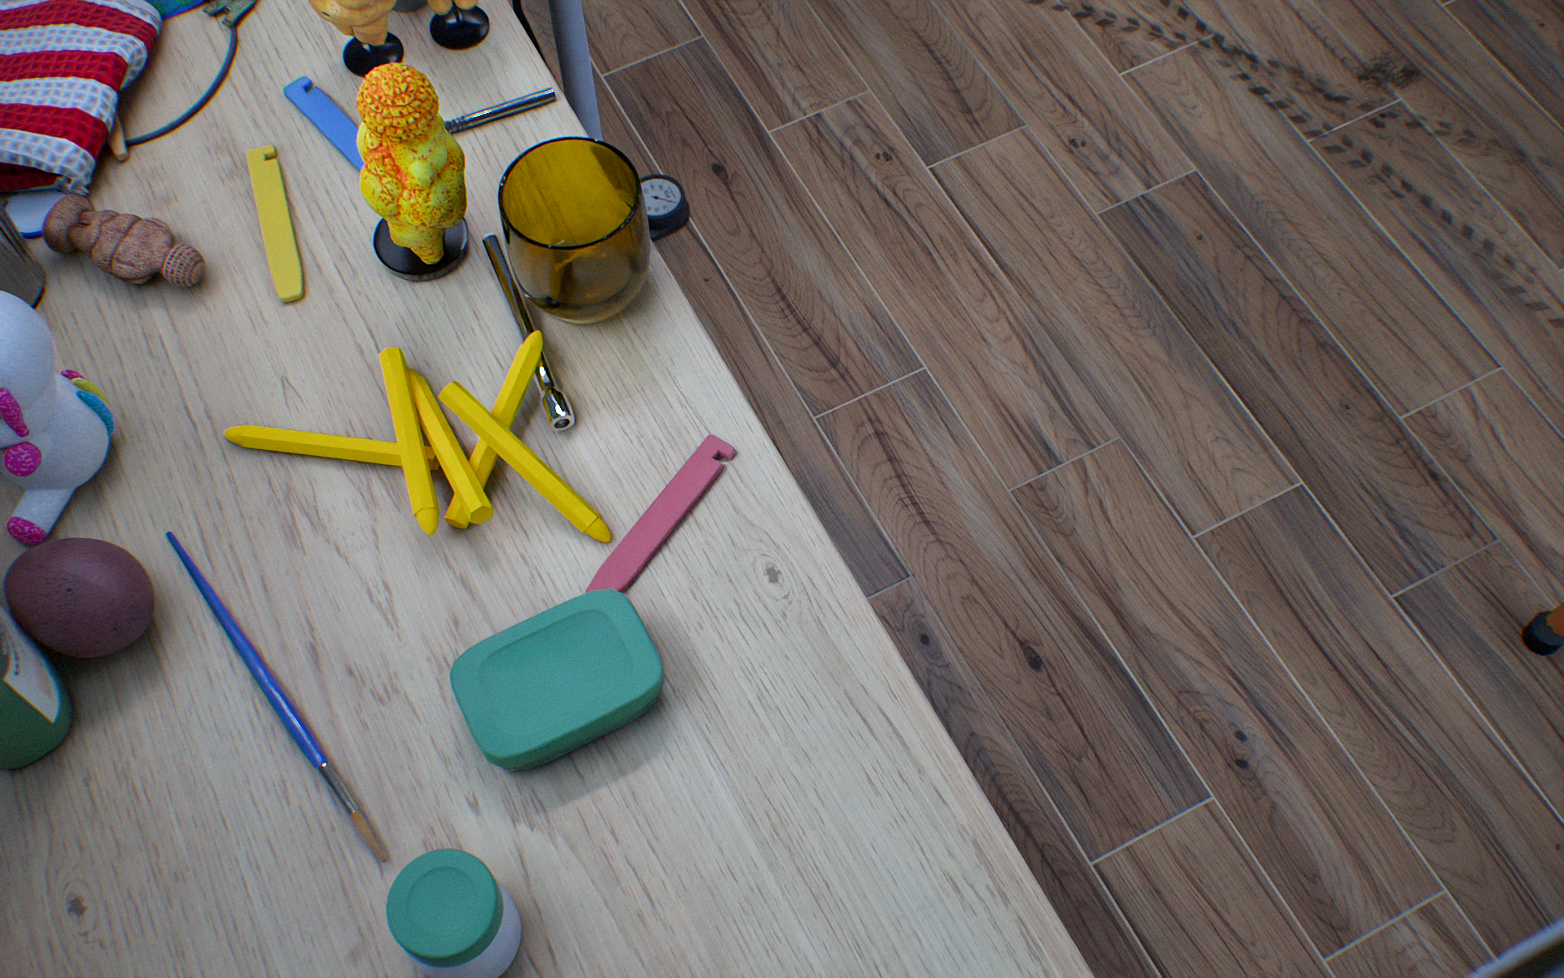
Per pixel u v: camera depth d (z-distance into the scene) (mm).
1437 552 1871
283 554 878
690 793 814
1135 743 1766
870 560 1872
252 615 861
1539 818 1723
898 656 848
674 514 881
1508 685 1794
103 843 804
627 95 2203
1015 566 1867
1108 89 2201
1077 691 1795
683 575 870
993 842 801
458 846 802
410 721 833
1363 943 1663
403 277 959
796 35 2252
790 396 1977
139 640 855
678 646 851
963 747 1765
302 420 918
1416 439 1942
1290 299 2038
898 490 1915
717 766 820
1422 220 2094
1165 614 1837
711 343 940
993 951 776
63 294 960
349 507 891
